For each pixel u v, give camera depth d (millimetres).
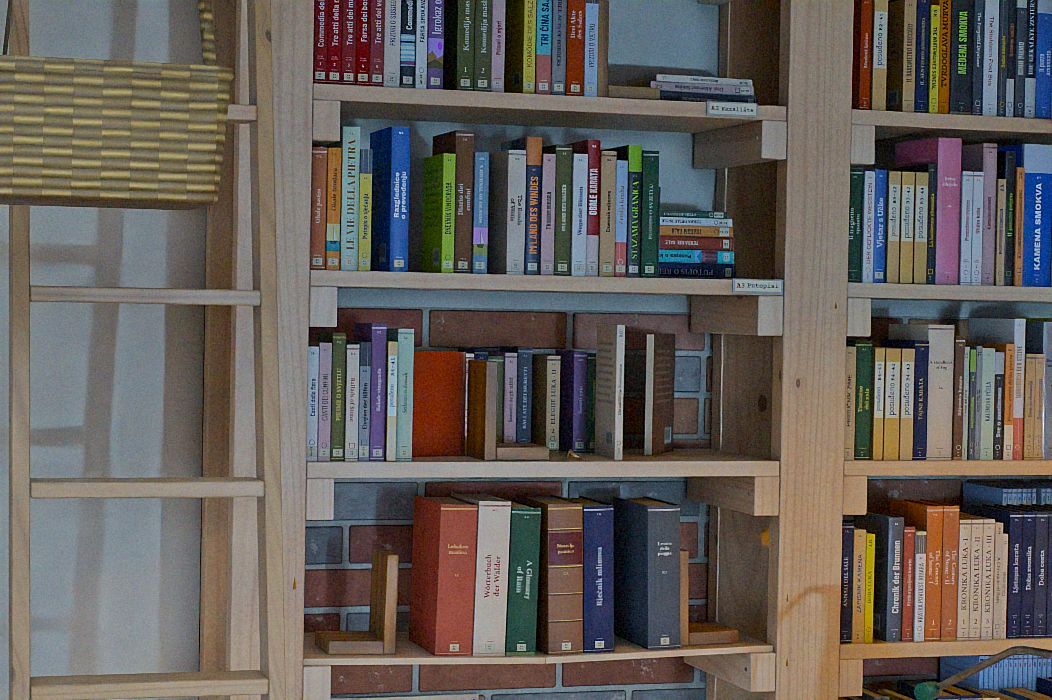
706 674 3982
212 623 3678
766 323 3661
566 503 3639
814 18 3670
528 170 3553
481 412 3570
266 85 3113
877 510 4086
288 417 3430
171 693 2918
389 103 3479
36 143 2461
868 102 3721
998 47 3790
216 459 3673
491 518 3561
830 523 3702
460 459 3569
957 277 3779
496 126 3852
